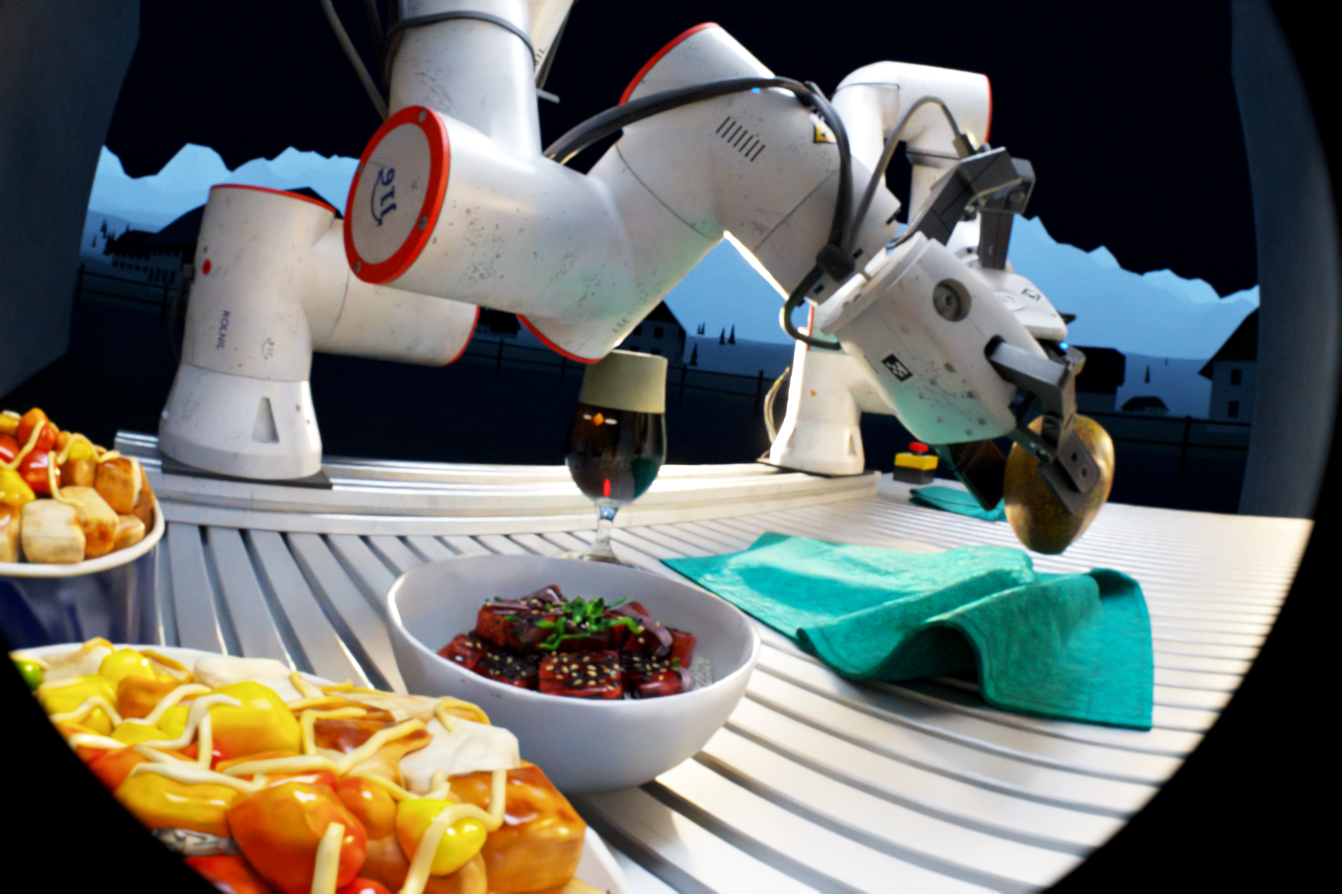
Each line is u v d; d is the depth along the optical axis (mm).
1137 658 279
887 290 284
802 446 931
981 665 272
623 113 302
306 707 101
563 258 296
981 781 194
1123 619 356
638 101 298
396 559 433
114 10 3406
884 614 379
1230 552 498
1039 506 281
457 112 269
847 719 268
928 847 151
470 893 56
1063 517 269
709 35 309
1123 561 541
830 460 909
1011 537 700
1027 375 250
